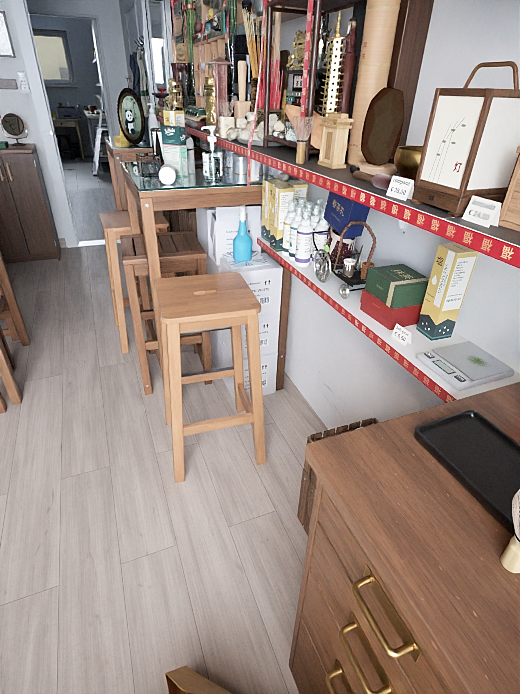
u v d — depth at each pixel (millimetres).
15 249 3456
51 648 1141
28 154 3154
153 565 1346
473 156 578
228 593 1278
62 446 1777
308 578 781
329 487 564
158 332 1697
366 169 908
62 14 5057
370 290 1057
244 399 1791
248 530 1462
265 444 1819
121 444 1796
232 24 1603
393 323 1006
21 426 1874
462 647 394
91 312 2831
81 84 8400
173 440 1518
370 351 1379
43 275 3353
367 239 1283
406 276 1007
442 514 518
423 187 673
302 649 904
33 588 1275
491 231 566
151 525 1469
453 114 598
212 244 1991
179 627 1194
